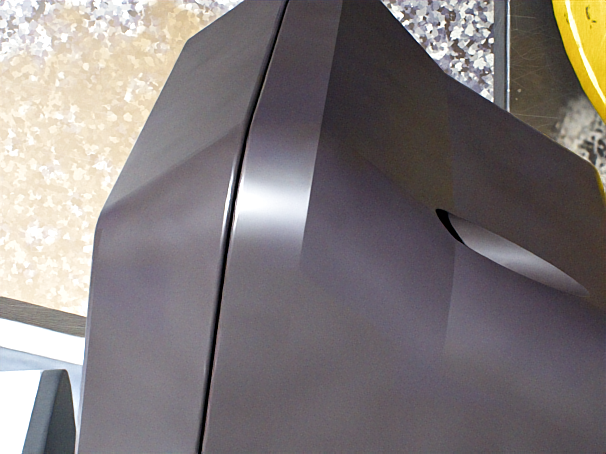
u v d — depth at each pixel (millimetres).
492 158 103
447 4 843
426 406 85
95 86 802
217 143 86
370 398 85
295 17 106
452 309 84
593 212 104
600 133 750
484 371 84
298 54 98
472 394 84
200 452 89
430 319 83
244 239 82
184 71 112
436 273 84
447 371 84
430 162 94
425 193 89
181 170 86
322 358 84
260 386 85
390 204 84
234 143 84
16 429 106
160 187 86
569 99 744
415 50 115
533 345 84
